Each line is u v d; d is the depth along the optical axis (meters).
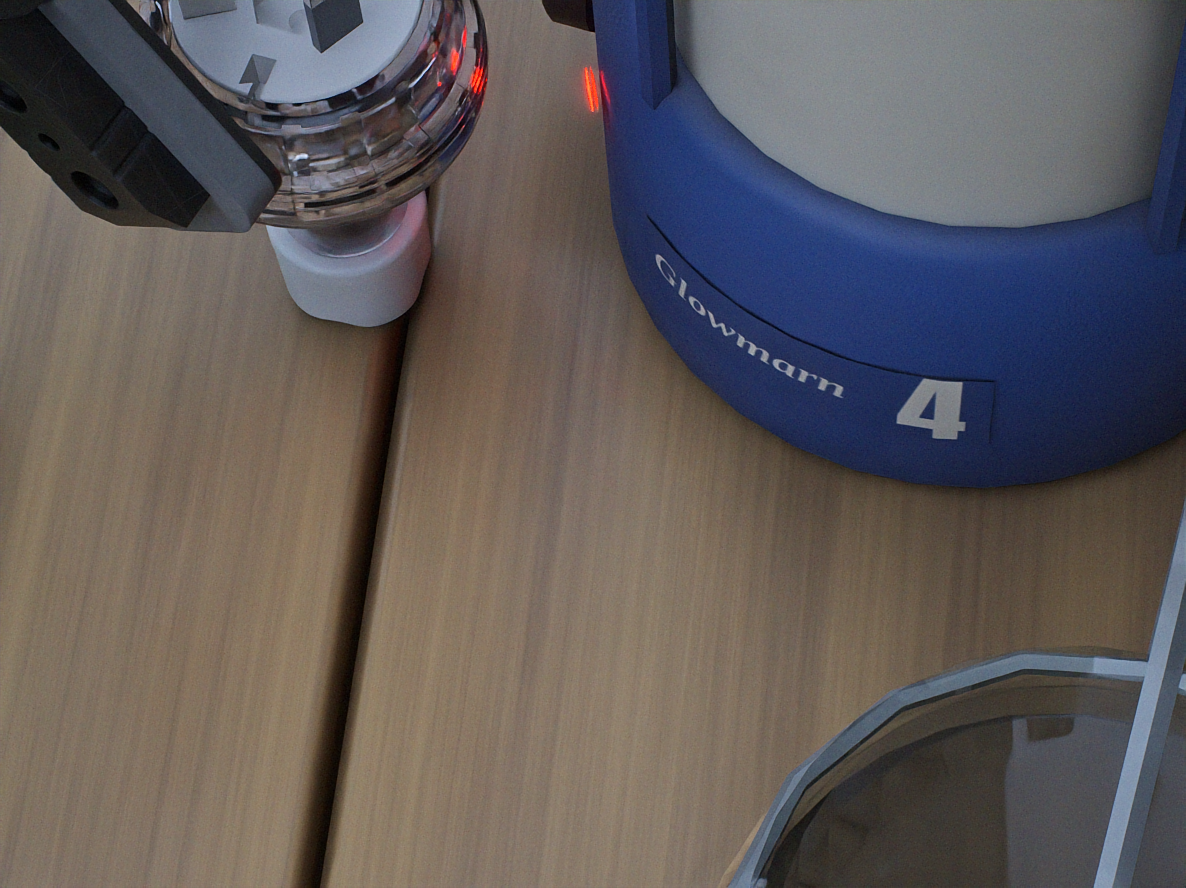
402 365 0.443
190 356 0.442
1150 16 0.345
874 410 0.407
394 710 0.417
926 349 0.390
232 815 0.412
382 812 0.411
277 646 0.422
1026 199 0.374
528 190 0.451
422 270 0.442
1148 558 0.421
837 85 0.362
